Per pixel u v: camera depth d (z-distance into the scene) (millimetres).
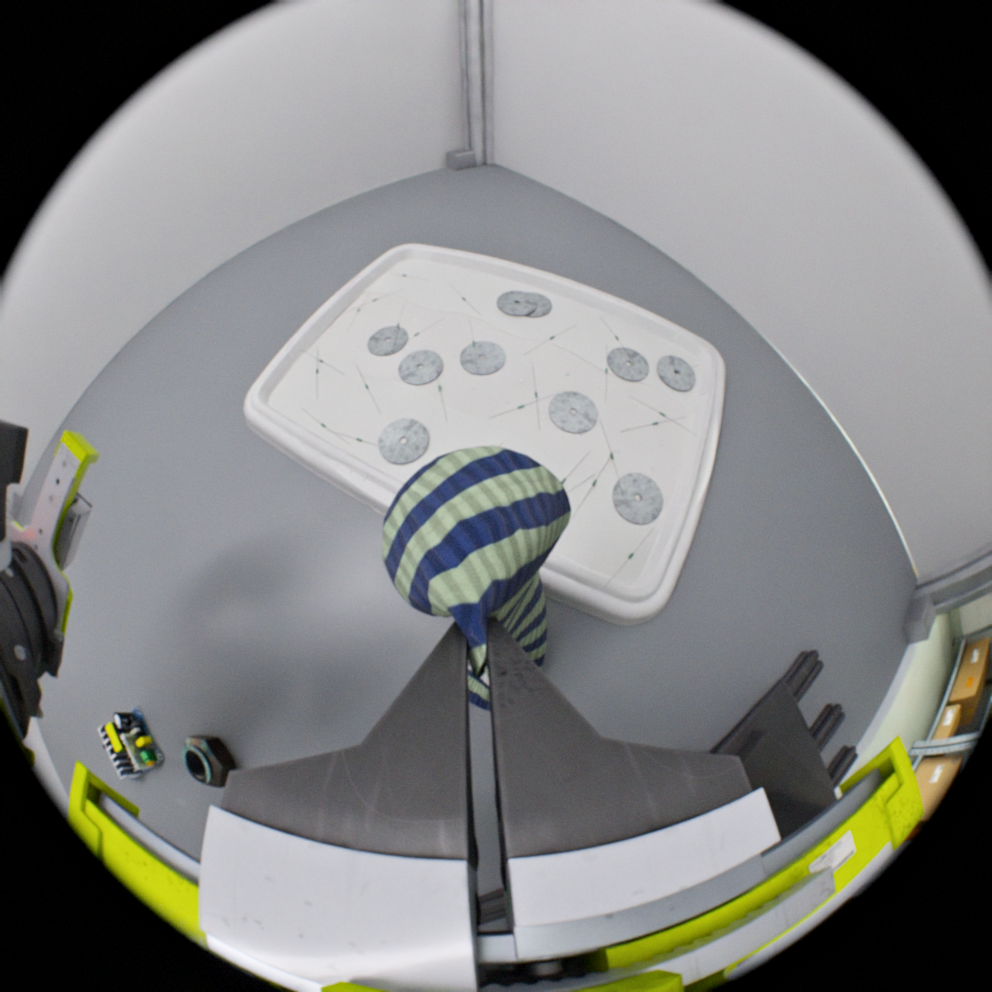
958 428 121
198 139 186
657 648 218
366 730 198
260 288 367
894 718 629
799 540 242
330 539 246
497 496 101
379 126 362
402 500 111
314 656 216
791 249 227
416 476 113
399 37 193
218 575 234
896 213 79
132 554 236
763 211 224
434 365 297
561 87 271
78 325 247
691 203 294
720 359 293
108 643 198
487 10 158
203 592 228
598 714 203
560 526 122
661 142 254
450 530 93
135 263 277
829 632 210
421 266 354
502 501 101
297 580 235
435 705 59
